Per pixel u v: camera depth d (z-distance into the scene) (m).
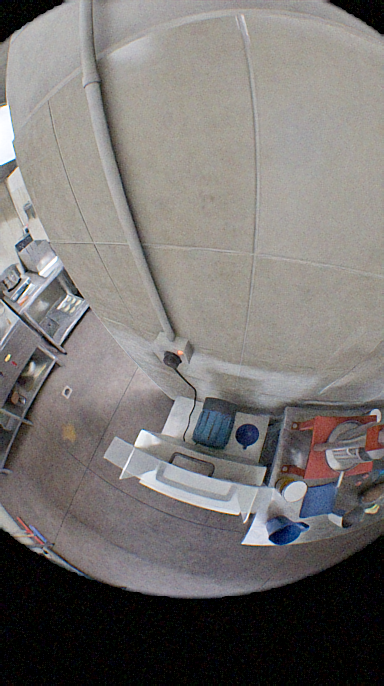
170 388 1.042
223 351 0.453
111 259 0.350
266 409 0.784
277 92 0.100
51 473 0.756
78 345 1.860
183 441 0.669
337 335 0.281
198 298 0.340
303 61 0.063
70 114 0.155
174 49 0.085
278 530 0.205
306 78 0.077
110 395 1.431
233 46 0.073
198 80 0.111
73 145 0.194
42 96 0.128
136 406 1.355
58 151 0.204
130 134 0.171
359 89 0.057
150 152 0.184
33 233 1.715
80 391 1.451
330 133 0.108
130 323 0.530
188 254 0.277
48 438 1.034
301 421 0.541
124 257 0.332
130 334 0.596
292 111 0.109
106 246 0.328
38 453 0.877
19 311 1.187
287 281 0.248
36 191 0.282
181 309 0.383
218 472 0.363
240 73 0.096
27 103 0.132
